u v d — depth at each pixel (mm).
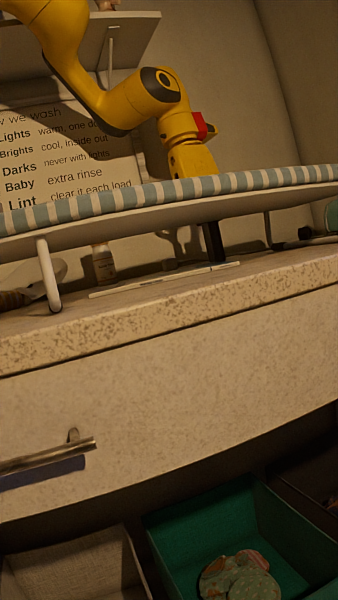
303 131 974
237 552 881
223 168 950
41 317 372
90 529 865
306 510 762
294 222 1028
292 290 348
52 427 290
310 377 369
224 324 333
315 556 662
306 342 364
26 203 793
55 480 292
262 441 1011
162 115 721
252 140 974
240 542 917
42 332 279
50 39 534
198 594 763
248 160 973
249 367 344
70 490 296
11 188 780
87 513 861
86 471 300
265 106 984
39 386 285
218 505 885
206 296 320
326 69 814
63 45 549
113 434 306
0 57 654
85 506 859
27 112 778
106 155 843
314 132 935
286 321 355
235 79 950
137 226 503
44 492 289
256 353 346
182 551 862
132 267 888
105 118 701
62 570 763
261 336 346
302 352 363
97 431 302
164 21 876
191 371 325
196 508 865
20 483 282
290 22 860
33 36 618
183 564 867
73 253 843
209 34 919
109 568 801
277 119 998
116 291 489
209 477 964
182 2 888
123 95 658
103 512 874
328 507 885
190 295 315
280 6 867
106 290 488
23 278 786
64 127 808
